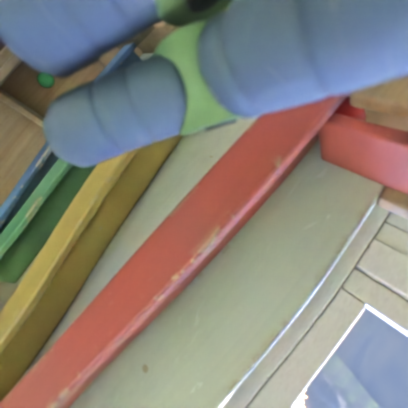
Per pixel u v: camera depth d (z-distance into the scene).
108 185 0.101
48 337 0.118
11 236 0.135
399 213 0.069
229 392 0.067
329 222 0.075
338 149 0.072
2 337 0.090
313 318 0.316
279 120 0.066
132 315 0.062
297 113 0.064
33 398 0.067
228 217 0.061
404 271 0.284
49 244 0.103
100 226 0.118
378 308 0.294
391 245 0.318
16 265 0.159
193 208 0.068
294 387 0.302
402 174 0.059
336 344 0.301
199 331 0.081
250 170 0.064
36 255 0.165
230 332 0.076
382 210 0.329
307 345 0.318
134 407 0.079
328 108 0.060
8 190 0.232
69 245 0.097
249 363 0.068
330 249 0.072
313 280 0.070
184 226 0.067
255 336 0.071
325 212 0.078
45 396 0.065
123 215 0.126
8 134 0.209
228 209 0.062
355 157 0.068
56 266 0.096
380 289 0.302
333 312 0.320
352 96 0.058
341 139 0.066
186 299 0.090
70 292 0.118
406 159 0.054
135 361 0.088
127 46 0.186
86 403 0.090
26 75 0.197
